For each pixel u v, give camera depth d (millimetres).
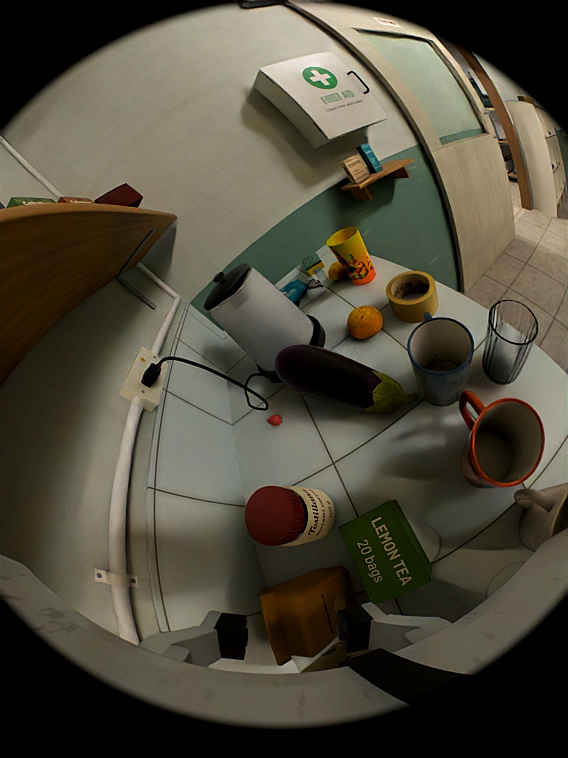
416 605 95
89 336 277
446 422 217
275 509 192
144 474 233
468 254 841
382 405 254
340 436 309
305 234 691
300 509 188
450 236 798
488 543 95
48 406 154
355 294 465
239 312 343
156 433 289
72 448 160
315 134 394
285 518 180
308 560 215
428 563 121
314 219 660
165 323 498
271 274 759
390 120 383
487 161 417
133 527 163
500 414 133
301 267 728
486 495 133
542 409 121
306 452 329
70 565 62
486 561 81
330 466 290
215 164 455
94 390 239
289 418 392
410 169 550
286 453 351
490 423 153
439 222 738
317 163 519
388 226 725
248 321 355
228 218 590
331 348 423
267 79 209
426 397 236
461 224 709
